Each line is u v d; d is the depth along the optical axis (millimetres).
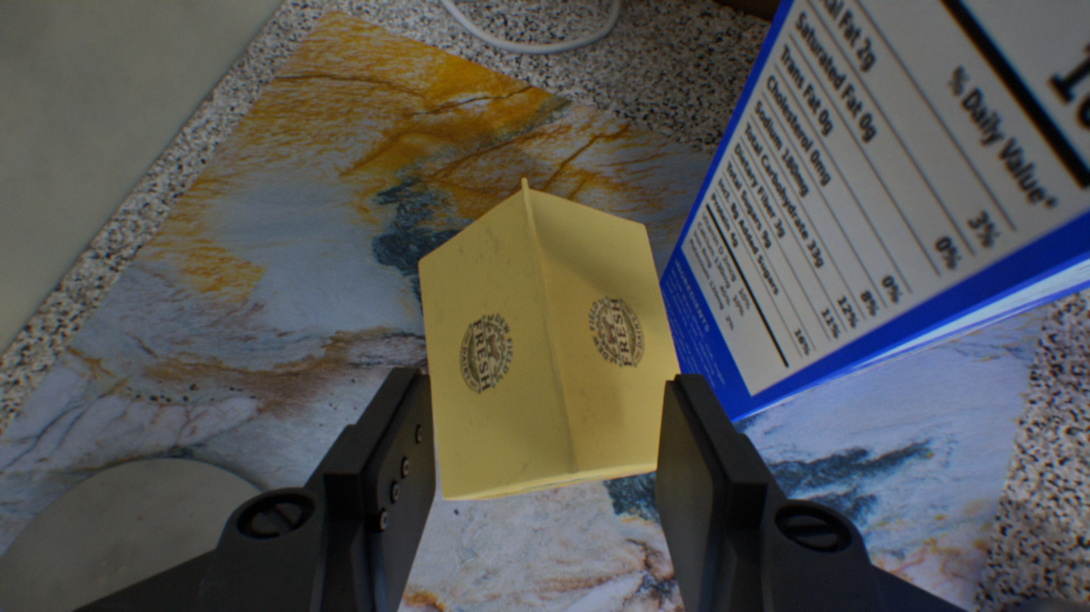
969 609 246
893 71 93
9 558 254
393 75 344
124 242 316
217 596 60
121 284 305
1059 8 66
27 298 300
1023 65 72
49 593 241
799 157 126
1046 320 287
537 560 257
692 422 96
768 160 139
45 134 274
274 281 303
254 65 352
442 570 257
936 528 256
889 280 111
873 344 123
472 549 259
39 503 271
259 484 271
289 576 63
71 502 261
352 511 80
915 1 84
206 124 339
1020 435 270
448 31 356
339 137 331
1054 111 71
